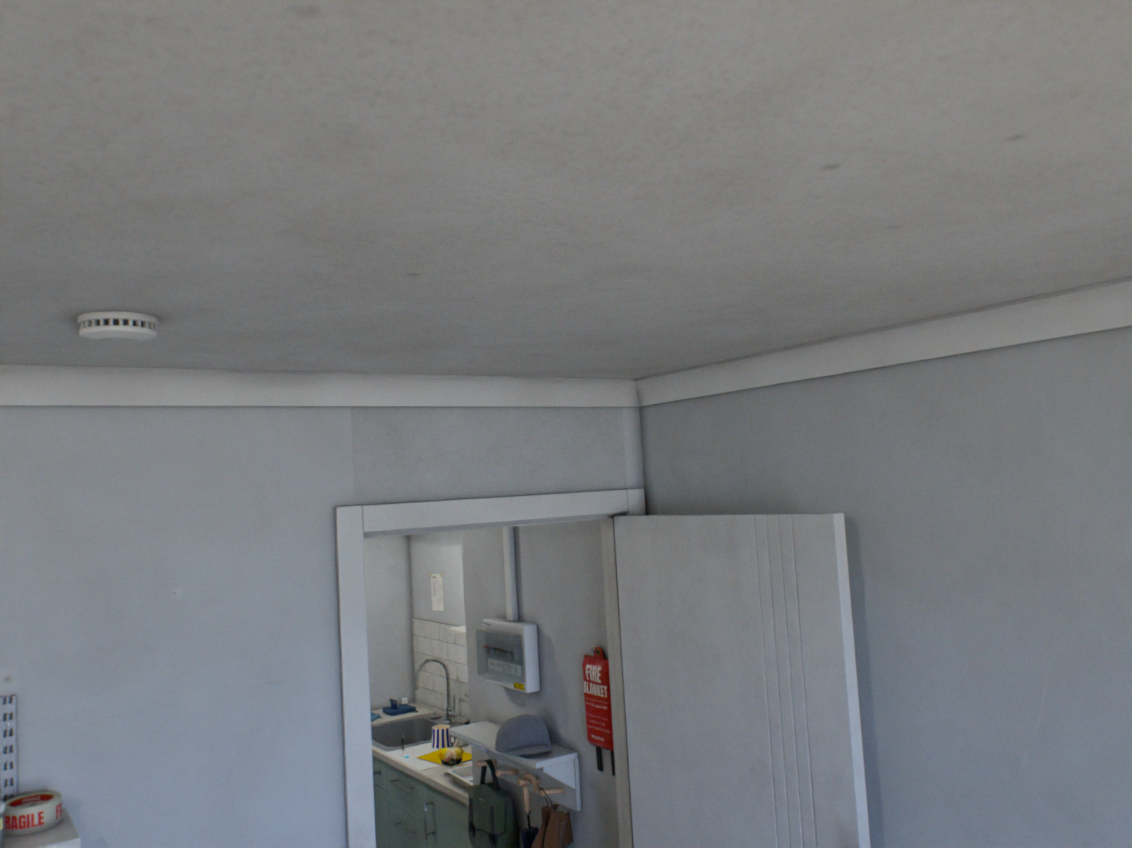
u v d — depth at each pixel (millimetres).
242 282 1302
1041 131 886
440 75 695
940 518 2019
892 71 733
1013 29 674
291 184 914
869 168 966
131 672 2016
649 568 2630
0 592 1896
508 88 725
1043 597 1834
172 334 1657
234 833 2101
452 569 5269
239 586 2158
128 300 1373
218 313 1501
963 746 1976
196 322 1563
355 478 2340
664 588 2577
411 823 4323
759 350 2304
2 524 1910
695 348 2206
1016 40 692
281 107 736
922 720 2057
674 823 2545
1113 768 1726
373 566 5600
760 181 988
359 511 2319
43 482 1958
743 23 642
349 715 2255
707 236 1198
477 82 711
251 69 669
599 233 1155
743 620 2329
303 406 2284
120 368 1993
